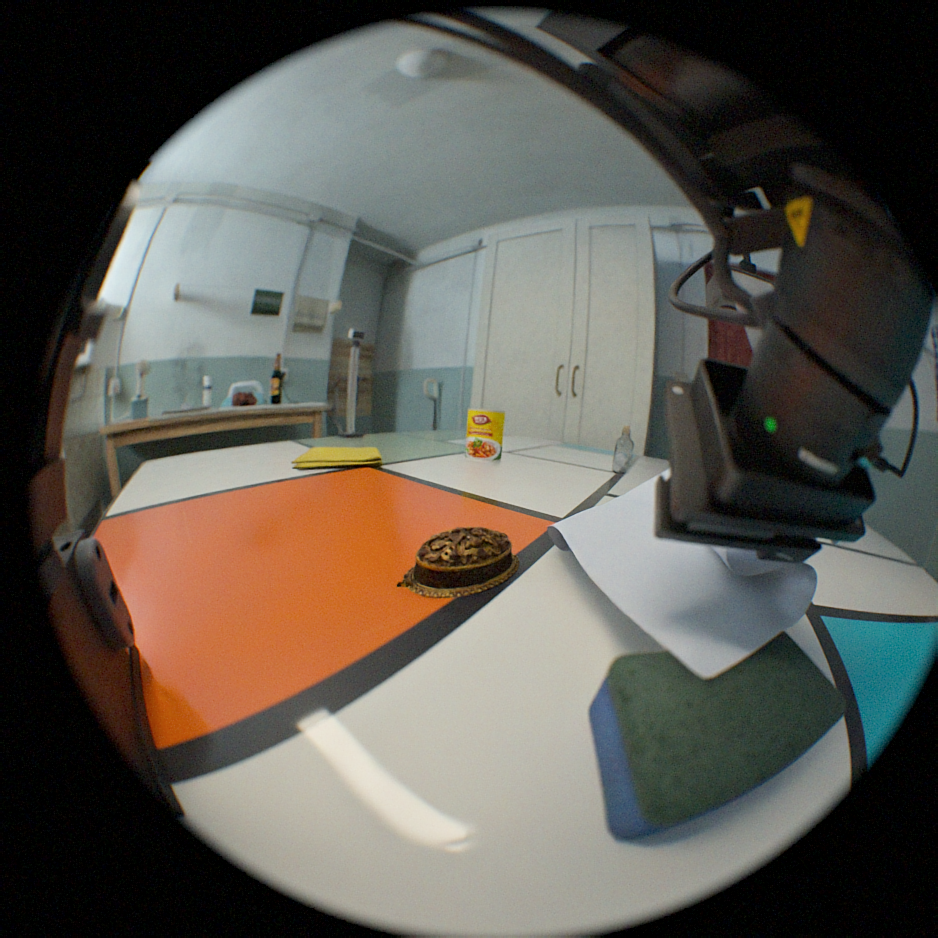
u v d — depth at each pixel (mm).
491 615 146
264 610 112
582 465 631
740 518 74
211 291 864
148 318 548
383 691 88
